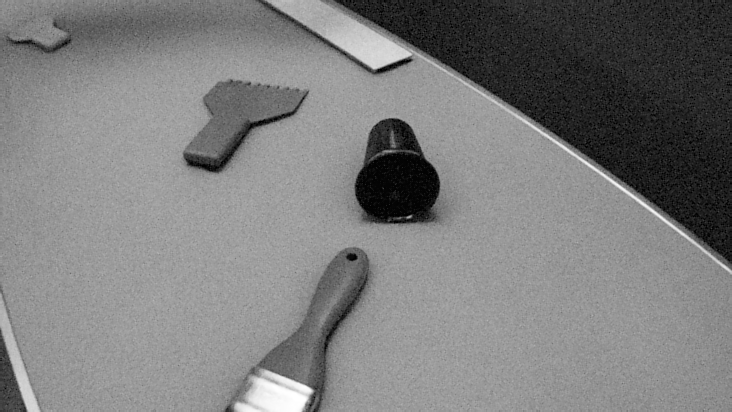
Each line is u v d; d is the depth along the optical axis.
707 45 0.479
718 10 0.450
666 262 0.459
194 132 0.576
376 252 0.465
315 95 0.624
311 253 0.463
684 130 0.548
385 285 0.442
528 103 0.729
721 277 0.446
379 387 0.379
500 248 0.470
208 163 0.526
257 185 0.520
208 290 0.434
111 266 0.447
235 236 0.475
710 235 0.571
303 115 0.597
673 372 0.381
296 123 0.587
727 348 0.392
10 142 0.569
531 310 0.425
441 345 0.404
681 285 0.440
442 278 0.447
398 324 0.416
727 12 0.443
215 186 0.518
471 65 0.784
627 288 0.439
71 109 0.612
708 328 0.408
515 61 0.713
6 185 0.517
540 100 0.709
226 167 0.537
